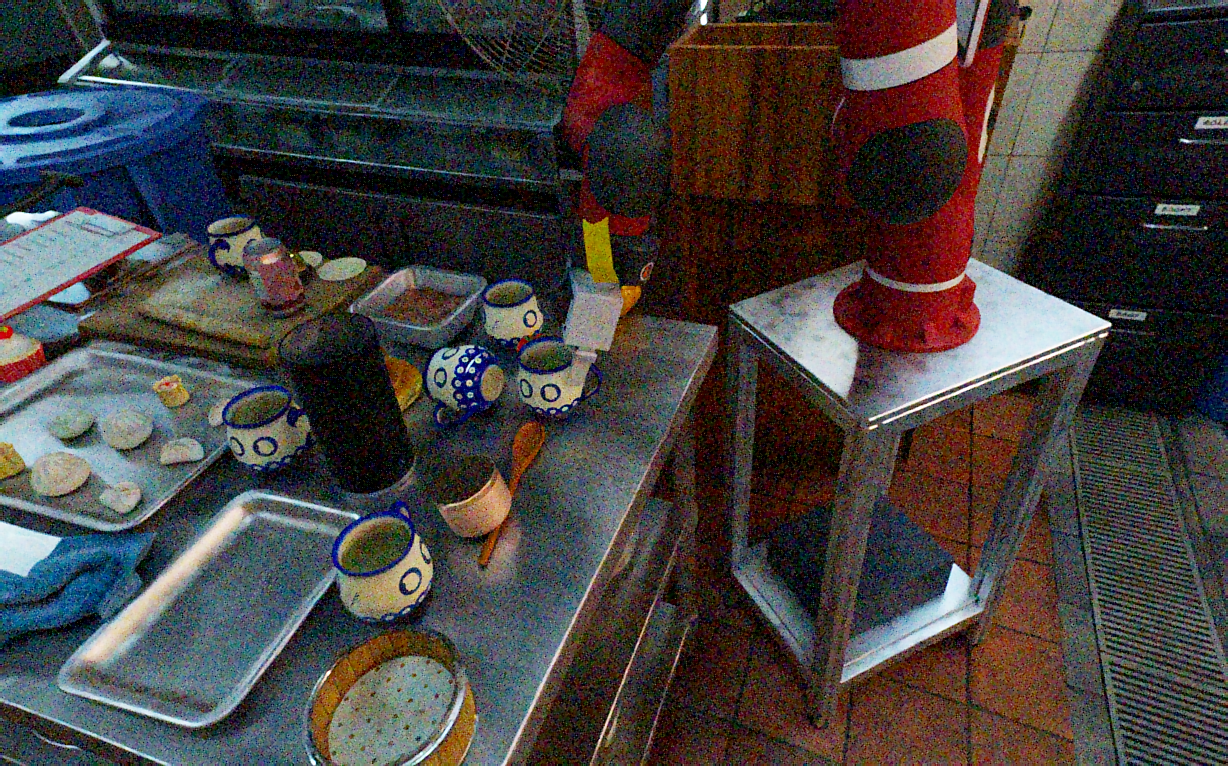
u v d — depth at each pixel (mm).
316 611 773
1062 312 1143
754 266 1712
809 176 1409
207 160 2155
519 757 663
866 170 820
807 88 1321
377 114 2373
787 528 1545
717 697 1535
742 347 1245
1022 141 2034
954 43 745
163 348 1183
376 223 2543
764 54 1315
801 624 1483
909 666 1563
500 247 2456
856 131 803
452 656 647
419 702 656
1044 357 1090
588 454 924
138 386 1117
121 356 1145
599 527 828
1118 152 1748
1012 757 1422
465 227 2464
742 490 1474
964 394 1053
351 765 620
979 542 1796
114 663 749
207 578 820
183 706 700
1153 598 1662
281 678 717
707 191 1506
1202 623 1615
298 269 1263
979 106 944
